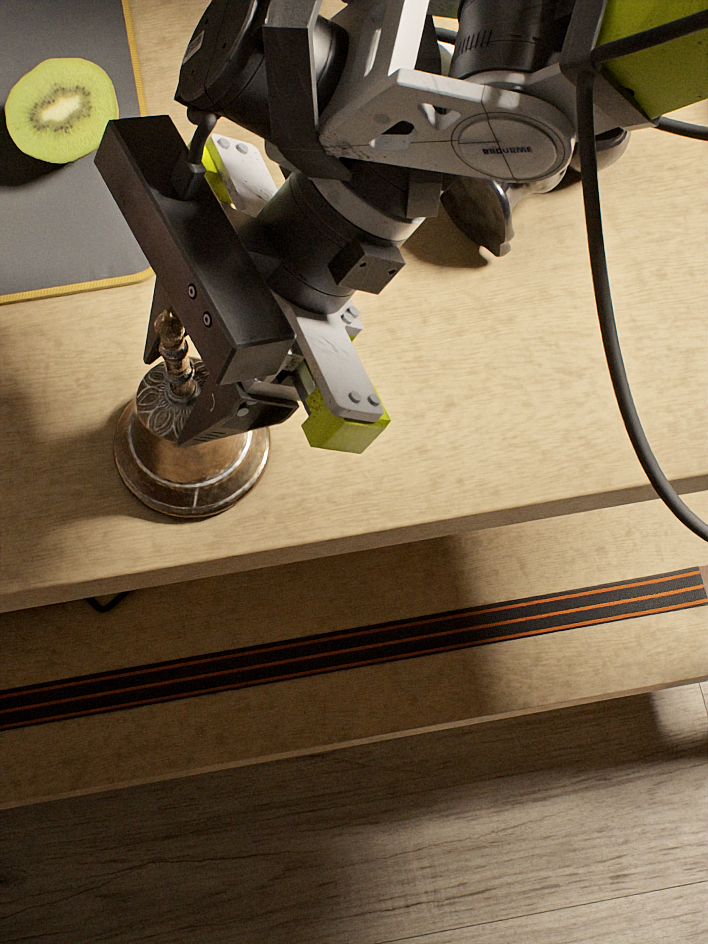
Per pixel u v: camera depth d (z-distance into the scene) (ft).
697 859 5.048
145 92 3.179
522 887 5.013
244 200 2.594
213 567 2.851
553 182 2.977
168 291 2.363
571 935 4.960
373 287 2.462
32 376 2.947
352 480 2.873
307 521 2.843
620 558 4.646
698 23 1.866
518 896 5.003
